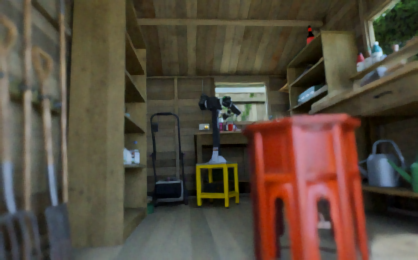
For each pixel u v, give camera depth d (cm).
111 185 148.0
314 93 263.0
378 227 157.8
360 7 231.7
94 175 148.0
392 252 114.7
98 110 153.6
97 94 154.9
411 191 135.1
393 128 204.7
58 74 150.8
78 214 144.2
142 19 284.6
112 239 143.9
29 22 110.4
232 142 308.5
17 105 113.4
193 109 371.5
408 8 242.9
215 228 174.4
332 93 220.8
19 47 115.8
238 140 309.5
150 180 352.2
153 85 371.8
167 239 152.0
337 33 238.1
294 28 312.3
